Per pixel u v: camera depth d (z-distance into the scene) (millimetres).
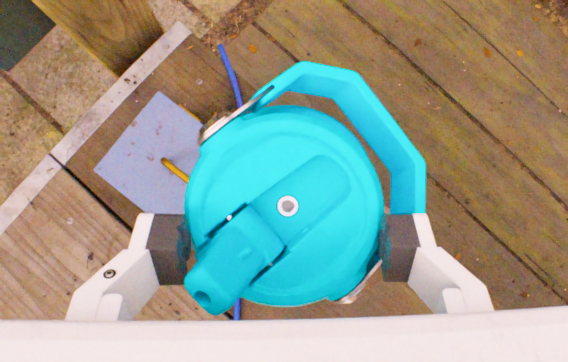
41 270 531
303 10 1427
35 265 530
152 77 570
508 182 1490
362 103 193
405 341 116
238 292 144
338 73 185
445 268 146
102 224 548
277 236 177
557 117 1537
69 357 101
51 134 1281
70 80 1300
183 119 476
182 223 149
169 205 467
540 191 1505
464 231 1454
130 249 137
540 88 1538
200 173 158
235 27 1395
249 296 167
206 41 1378
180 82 576
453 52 1495
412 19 1482
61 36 1305
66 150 546
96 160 552
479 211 1468
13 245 528
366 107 193
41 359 100
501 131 1500
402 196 202
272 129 159
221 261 145
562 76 1555
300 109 195
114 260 133
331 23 1438
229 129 158
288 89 191
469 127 1482
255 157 162
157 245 140
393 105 1449
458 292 139
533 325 124
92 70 1313
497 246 1468
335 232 170
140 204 463
